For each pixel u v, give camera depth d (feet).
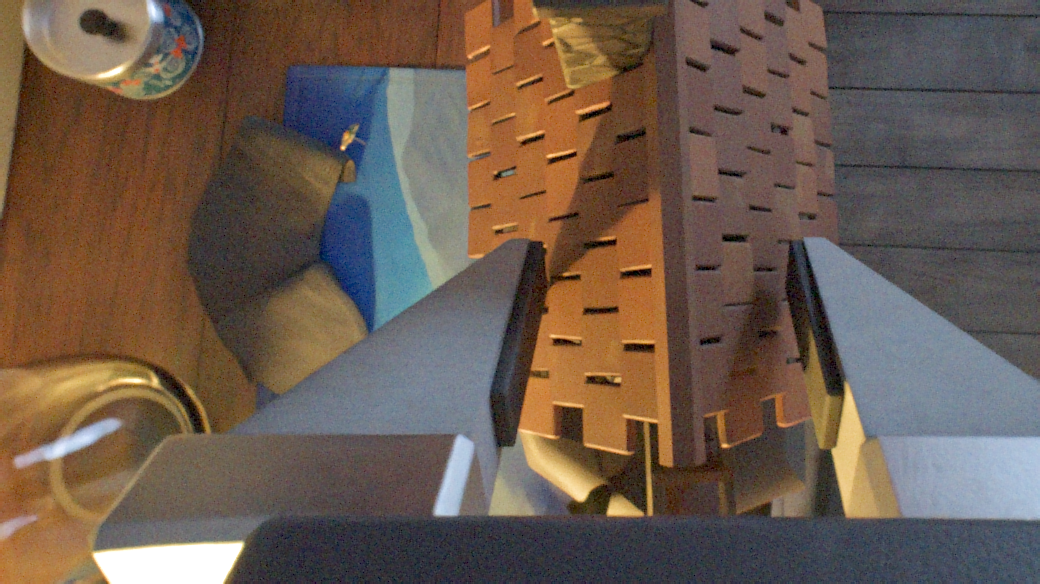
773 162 0.391
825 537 0.177
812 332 0.310
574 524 0.180
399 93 1.635
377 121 1.630
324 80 1.643
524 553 0.174
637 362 0.320
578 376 0.354
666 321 0.303
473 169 0.450
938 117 4.922
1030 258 4.807
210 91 1.650
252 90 1.648
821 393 0.292
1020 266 4.804
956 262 4.817
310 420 0.263
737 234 0.355
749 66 0.384
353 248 1.601
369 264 1.596
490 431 0.285
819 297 0.326
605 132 0.349
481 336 0.301
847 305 0.317
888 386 0.275
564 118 0.376
